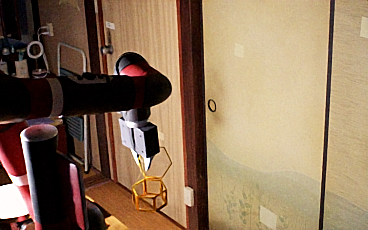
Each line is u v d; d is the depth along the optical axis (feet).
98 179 12.842
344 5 6.624
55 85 4.091
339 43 6.825
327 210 7.682
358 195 7.173
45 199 4.200
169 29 9.574
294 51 7.609
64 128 13.065
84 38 12.181
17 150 4.598
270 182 8.676
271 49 7.950
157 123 10.644
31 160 4.097
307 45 7.397
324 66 7.255
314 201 8.008
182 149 10.175
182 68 9.461
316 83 7.436
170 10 9.415
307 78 7.542
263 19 7.927
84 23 12.008
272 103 8.208
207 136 9.702
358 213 7.246
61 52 13.330
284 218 8.620
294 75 7.719
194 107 9.490
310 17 7.237
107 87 4.308
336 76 6.990
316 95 7.489
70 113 4.189
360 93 6.759
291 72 7.751
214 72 9.112
